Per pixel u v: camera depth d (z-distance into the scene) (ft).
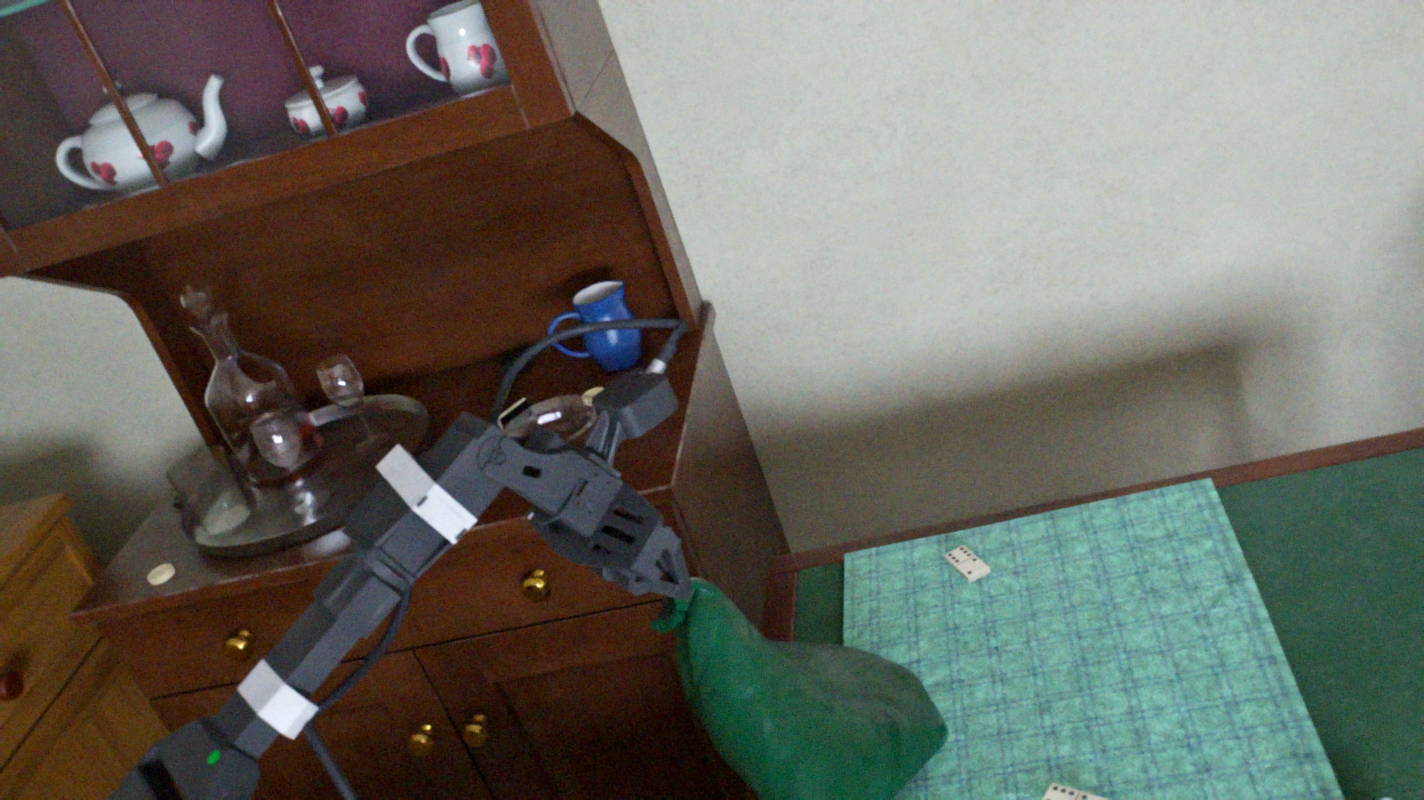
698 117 5.490
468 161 5.561
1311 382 5.887
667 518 4.704
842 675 3.507
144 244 5.887
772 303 5.902
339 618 2.663
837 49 5.299
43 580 5.351
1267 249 5.584
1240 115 5.304
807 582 4.425
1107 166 5.456
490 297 5.883
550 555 4.832
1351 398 5.912
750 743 3.090
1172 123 5.343
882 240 5.705
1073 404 6.041
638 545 2.876
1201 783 3.225
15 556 5.167
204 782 2.535
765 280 5.847
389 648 5.130
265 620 5.108
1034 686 3.676
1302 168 5.394
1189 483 4.236
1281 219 5.512
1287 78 5.214
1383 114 5.256
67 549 5.503
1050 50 5.233
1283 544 3.883
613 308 5.384
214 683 5.303
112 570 5.340
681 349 5.506
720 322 5.972
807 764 3.046
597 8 5.167
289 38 4.489
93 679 5.467
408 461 2.834
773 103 5.434
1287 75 5.208
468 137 4.616
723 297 5.907
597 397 3.077
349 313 5.983
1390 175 5.380
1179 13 5.121
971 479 6.294
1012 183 5.526
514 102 4.537
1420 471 3.975
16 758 4.994
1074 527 4.224
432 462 2.799
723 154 5.564
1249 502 4.091
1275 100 5.262
